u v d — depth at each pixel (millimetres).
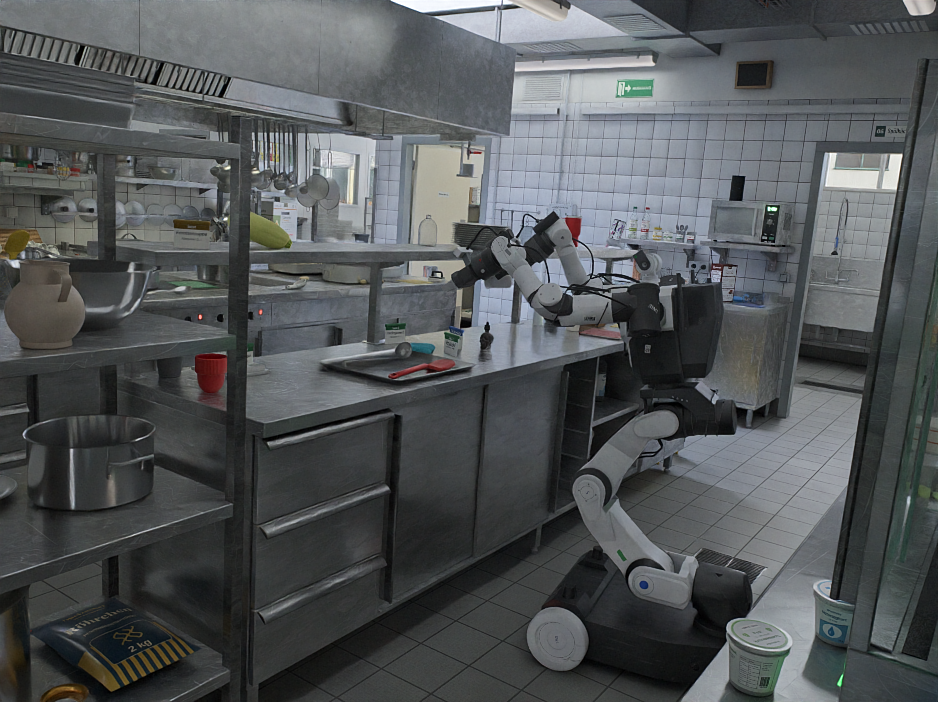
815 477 4830
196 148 1709
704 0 5579
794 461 5134
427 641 2697
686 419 2524
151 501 1928
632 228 6699
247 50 3679
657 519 3958
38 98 1566
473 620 2857
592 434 4022
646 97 6666
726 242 6051
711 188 6438
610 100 6851
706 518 4021
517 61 7050
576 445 3682
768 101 6119
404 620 2822
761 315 5720
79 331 1780
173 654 2015
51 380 3330
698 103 6425
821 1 5157
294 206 7306
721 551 3626
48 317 1537
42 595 2810
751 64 6063
